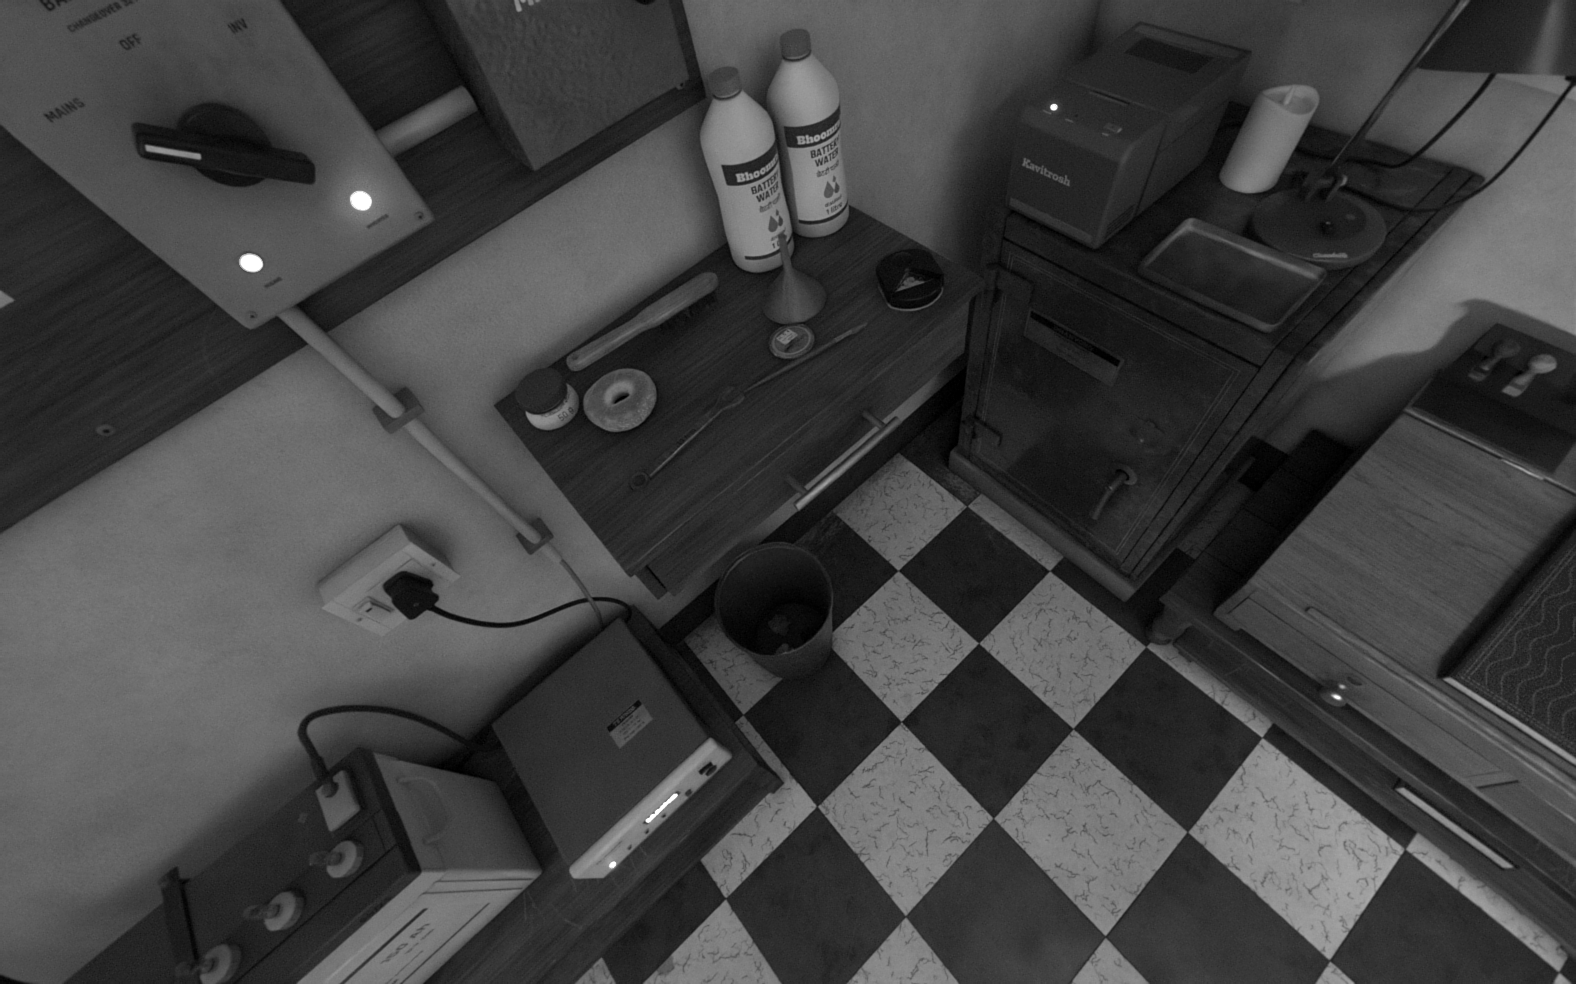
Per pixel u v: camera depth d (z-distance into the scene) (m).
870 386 0.768
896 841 1.286
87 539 0.609
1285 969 1.098
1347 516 0.991
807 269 0.850
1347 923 1.116
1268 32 0.992
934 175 1.129
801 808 1.345
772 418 0.730
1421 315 1.076
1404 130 0.945
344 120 0.464
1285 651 1.074
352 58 0.512
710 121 0.709
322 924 0.767
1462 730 0.899
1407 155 0.946
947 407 1.797
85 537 0.607
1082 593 1.482
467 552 0.939
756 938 1.239
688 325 0.831
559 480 0.734
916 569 1.577
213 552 0.694
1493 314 1.002
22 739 0.680
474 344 0.749
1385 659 0.908
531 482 0.940
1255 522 1.261
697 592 1.483
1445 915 1.101
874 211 1.081
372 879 0.784
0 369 0.487
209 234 0.453
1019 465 1.450
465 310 0.718
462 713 1.167
